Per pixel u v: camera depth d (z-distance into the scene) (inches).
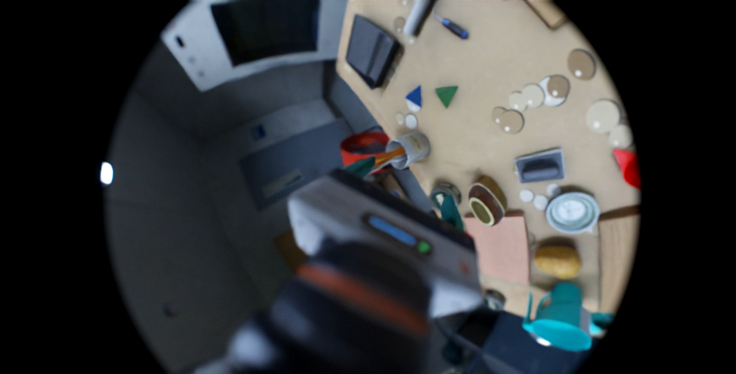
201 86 23.72
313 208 2.24
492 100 7.30
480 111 8.51
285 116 76.29
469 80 7.72
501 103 6.90
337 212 2.33
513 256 10.49
